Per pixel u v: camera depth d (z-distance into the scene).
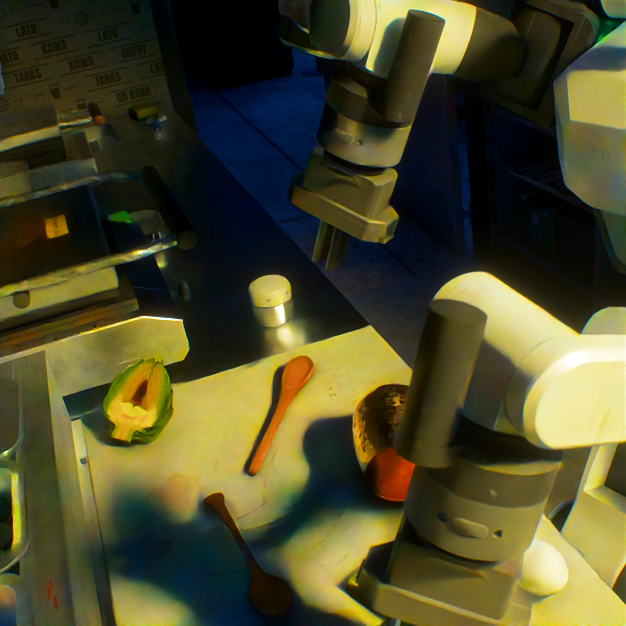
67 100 2.422
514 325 0.449
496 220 3.149
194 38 7.407
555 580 0.635
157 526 0.808
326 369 1.020
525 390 0.419
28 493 0.728
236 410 0.970
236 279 1.319
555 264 2.878
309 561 0.737
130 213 1.616
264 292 1.135
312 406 0.954
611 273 2.511
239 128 5.483
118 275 1.135
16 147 1.757
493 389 0.444
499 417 0.441
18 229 1.164
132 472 0.893
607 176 0.861
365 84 0.722
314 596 0.699
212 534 0.787
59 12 2.307
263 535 0.776
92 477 0.895
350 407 0.941
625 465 1.077
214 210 1.617
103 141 2.400
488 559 0.478
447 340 0.432
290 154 4.790
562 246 2.803
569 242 2.753
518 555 0.487
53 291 1.008
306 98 5.947
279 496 0.822
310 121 5.369
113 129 2.354
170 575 0.746
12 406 0.852
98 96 2.449
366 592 0.537
